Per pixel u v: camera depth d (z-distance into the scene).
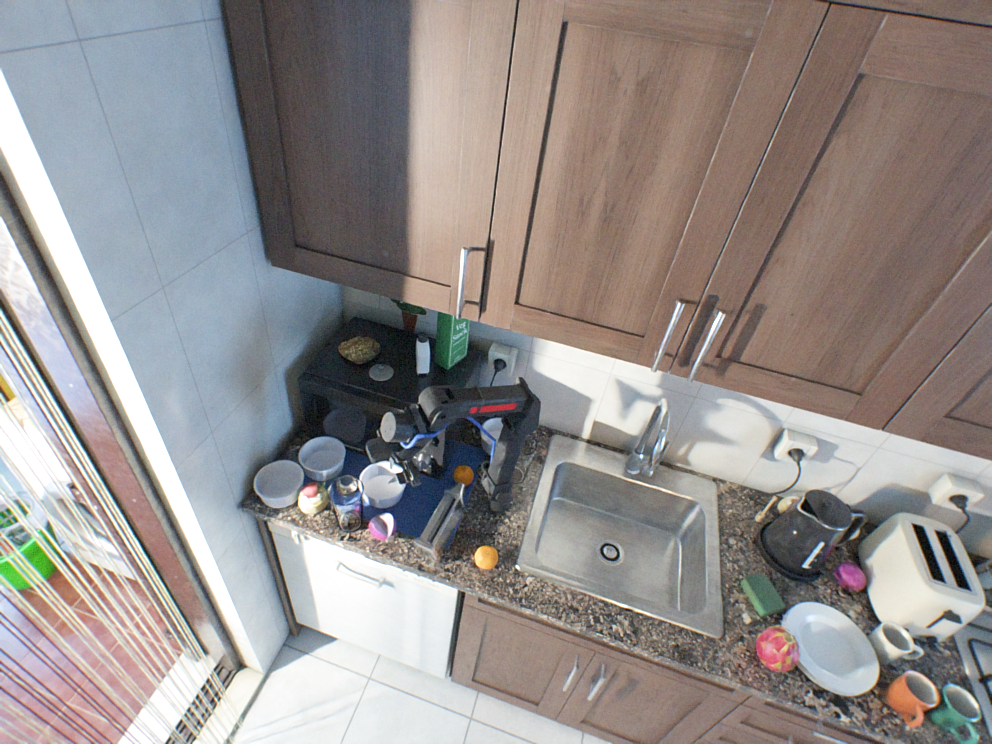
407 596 1.563
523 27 0.813
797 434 1.488
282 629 1.969
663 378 1.525
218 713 1.804
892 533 1.396
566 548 1.630
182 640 1.795
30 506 2.061
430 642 1.714
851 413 1.044
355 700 1.903
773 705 1.325
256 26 0.932
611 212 0.953
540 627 1.423
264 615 1.788
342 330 1.628
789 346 1.007
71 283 0.864
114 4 0.760
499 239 1.042
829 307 0.940
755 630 1.322
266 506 1.437
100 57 0.761
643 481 1.642
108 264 0.864
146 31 0.818
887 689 1.230
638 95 0.830
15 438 1.618
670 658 1.248
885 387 0.991
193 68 0.919
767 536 1.486
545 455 1.682
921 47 0.694
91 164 0.791
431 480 1.559
